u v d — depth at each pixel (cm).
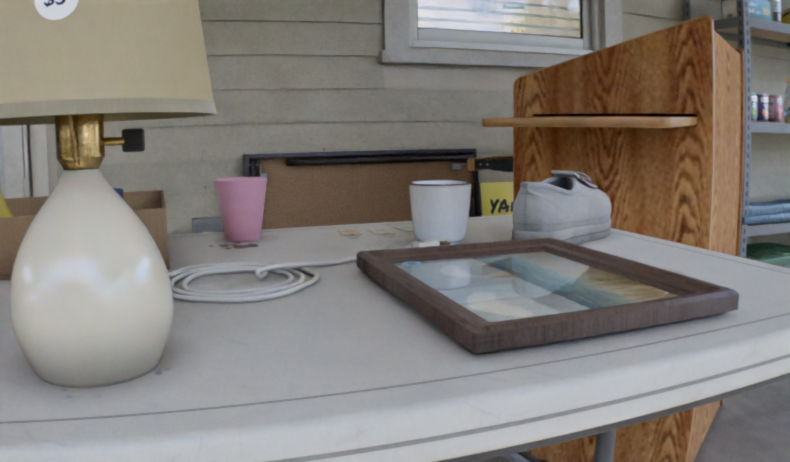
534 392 39.9
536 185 83.8
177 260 82.3
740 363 45.6
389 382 41.2
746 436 173.0
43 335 37.5
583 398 41.0
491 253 76.6
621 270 64.4
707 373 44.5
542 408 40.1
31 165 192.6
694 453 160.5
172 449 33.2
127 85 34.6
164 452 33.0
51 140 195.5
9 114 32.1
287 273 71.9
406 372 43.0
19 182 190.2
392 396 39.0
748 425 179.9
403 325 53.7
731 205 172.1
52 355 37.9
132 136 42.6
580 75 152.0
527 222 84.1
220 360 45.4
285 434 35.1
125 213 41.8
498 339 45.0
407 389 40.0
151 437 33.2
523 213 84.3
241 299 61.0
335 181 222.4
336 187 222.4
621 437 154.5
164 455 33.0
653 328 50.4
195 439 33.7
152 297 41.1
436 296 53.5
